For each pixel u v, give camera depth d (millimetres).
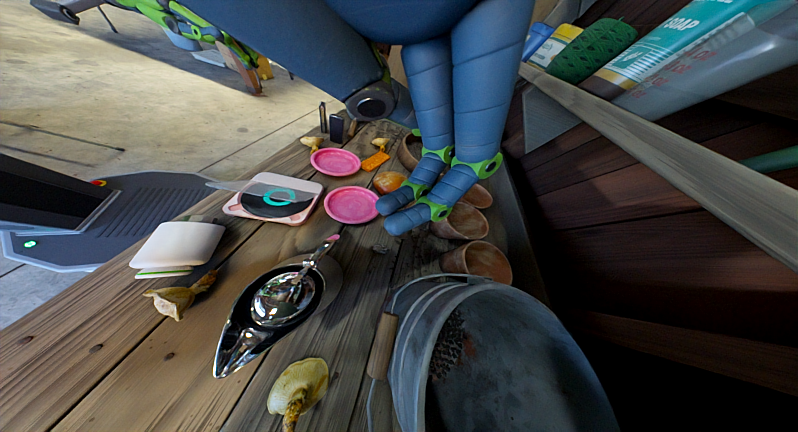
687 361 136
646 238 236
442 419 170
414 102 62
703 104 250
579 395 146
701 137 236
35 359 150
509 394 179
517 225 319
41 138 899
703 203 75
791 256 55
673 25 161
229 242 250
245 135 1363
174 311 169
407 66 52
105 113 1095
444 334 248
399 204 81
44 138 903
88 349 162
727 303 170
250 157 1252
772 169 100
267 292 125
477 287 157
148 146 1057
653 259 222
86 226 584
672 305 195
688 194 80
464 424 166
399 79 861
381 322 168
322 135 472
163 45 1724
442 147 75
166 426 152
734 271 174
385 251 304
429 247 361
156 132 1130
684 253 204
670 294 200
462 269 257
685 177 83
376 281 284
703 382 162
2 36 1189
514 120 693
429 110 61
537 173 458
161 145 1088
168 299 167
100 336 168
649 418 176
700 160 81
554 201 376
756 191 66
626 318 172
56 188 525
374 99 58
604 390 137
